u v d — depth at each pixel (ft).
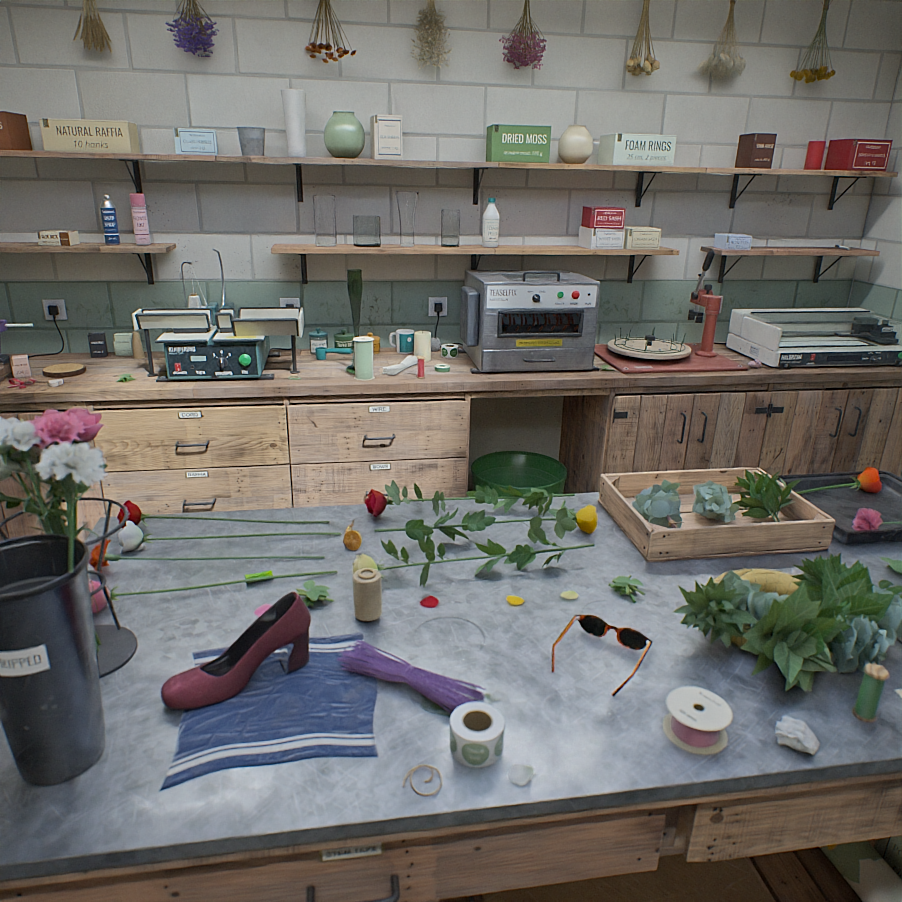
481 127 9.851
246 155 9.045
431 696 3.483
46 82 8.872
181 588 4.342
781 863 5.210
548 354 9.363
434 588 4.491
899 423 10.277
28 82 8.842
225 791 2.992
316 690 3.582
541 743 3.281
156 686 3.590
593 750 3.247
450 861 3.123
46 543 3.024
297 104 8.916
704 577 4.681
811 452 10.218
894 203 10.660
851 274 11.532
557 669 3.776
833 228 11.199
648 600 4.412
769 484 5.289
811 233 11.170
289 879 3.011
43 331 9.904
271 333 8.761
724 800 3.264
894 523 5.304
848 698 3.609
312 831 2.842
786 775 3.163
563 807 3.016
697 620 3.856
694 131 10.327
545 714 3.458
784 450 10.134
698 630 4.128
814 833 3.446
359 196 9.922
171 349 8.513
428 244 10.308
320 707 3.468
